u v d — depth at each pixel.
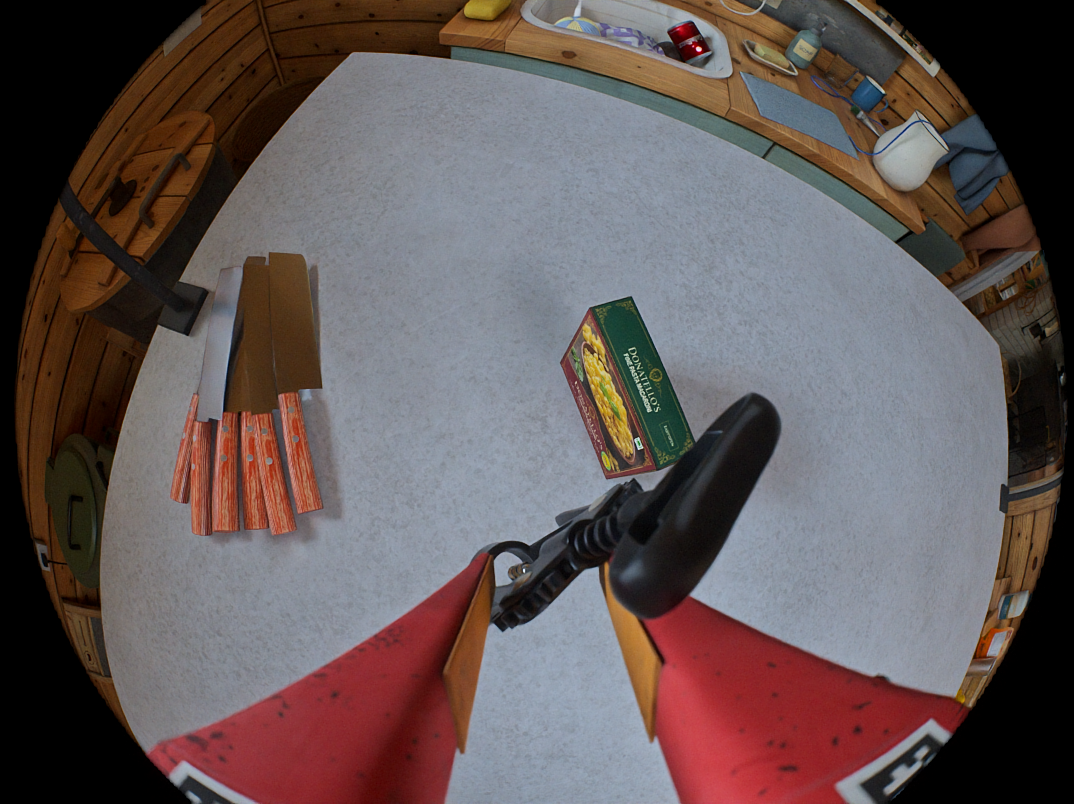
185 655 0.297
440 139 0.474
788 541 0.415
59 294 0.467
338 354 0.397
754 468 0.076
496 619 0.118
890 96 0.635
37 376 0.427
